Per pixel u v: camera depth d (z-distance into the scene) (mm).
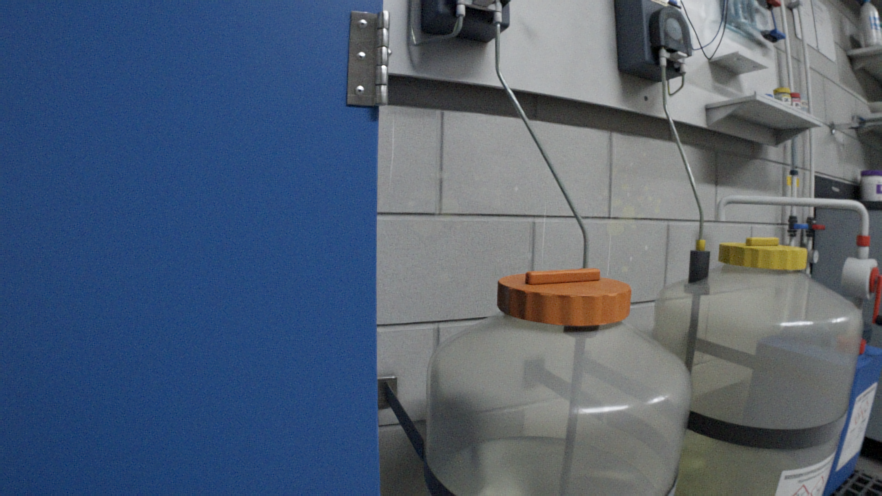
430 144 767
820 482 521
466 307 817
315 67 241
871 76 1496
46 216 194
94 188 204
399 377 783
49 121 190
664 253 987
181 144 219
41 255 195
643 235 957
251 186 235
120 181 209
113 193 208
